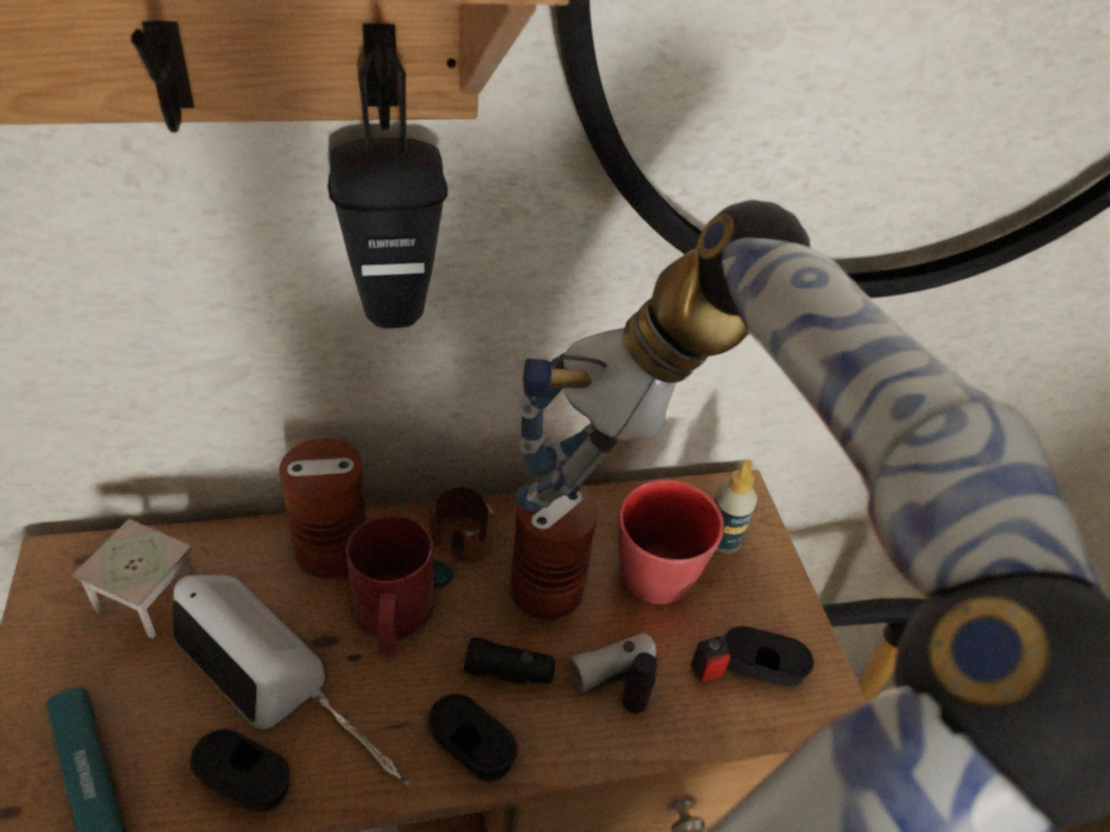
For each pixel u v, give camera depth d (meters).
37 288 0.790
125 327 0.834
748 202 0.591
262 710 0.825
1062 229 0.909
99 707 0.842
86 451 0.928
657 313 0.622
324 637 0.913
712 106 0.794
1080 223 0.908
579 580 0.926
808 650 0.924
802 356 0.496
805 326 0.500
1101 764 0.318
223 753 0.797
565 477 0.684
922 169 0.886
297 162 0.756
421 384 0.953
